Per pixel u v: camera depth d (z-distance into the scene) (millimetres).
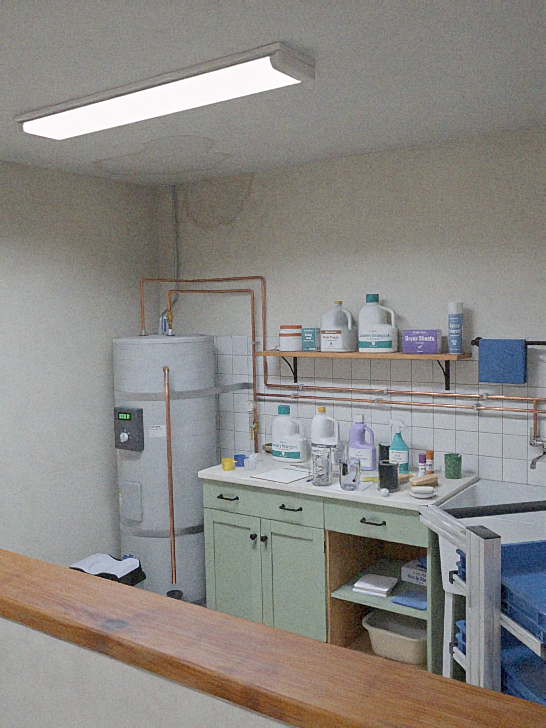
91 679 1032
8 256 3494
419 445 3469
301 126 2947
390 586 3148
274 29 1913
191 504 3723
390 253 3474
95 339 3964
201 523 3770
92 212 3922
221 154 3444
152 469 3665
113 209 4048
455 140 3246
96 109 2450
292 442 3628
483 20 1887
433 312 3372
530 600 1433
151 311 4321
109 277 4037
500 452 3243
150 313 4314
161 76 2255
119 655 975
